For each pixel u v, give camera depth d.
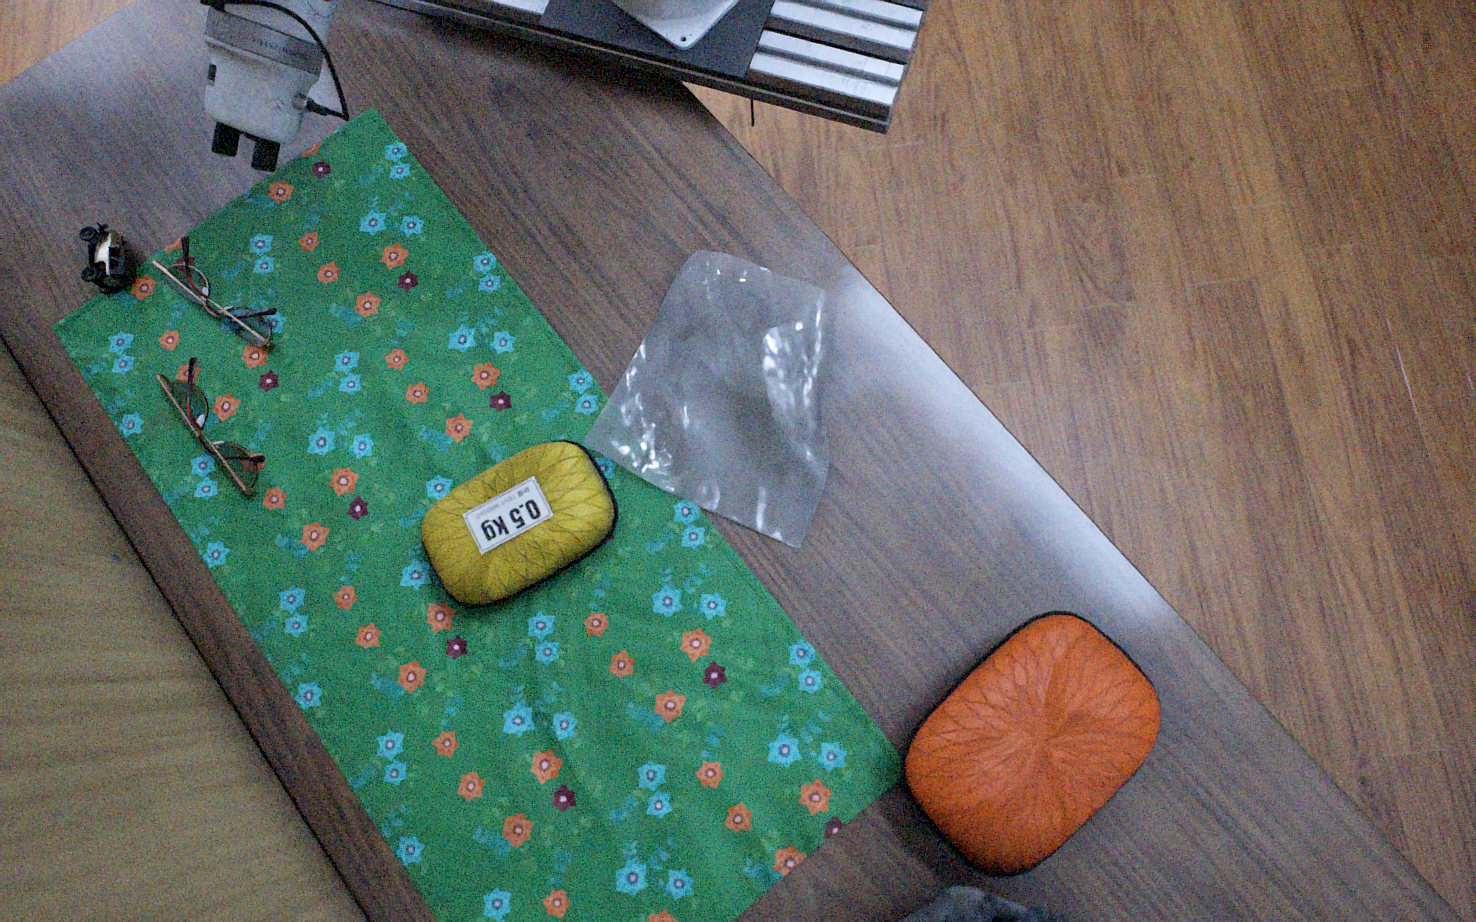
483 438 0.684
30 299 0.729
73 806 0.457
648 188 0.732
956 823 0.555
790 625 0.641
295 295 0.720
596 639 0.644
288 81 0.648
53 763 0.466
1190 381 1.441
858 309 0.699
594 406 0.687
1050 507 0.656
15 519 0.581
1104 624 0.634
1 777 0.431
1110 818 0.602
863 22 0.716
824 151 1.568
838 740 0.620
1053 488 0.659
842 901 0.596
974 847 0.552
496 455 0.681
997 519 0.655
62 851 0.432
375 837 0.617
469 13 0.761
